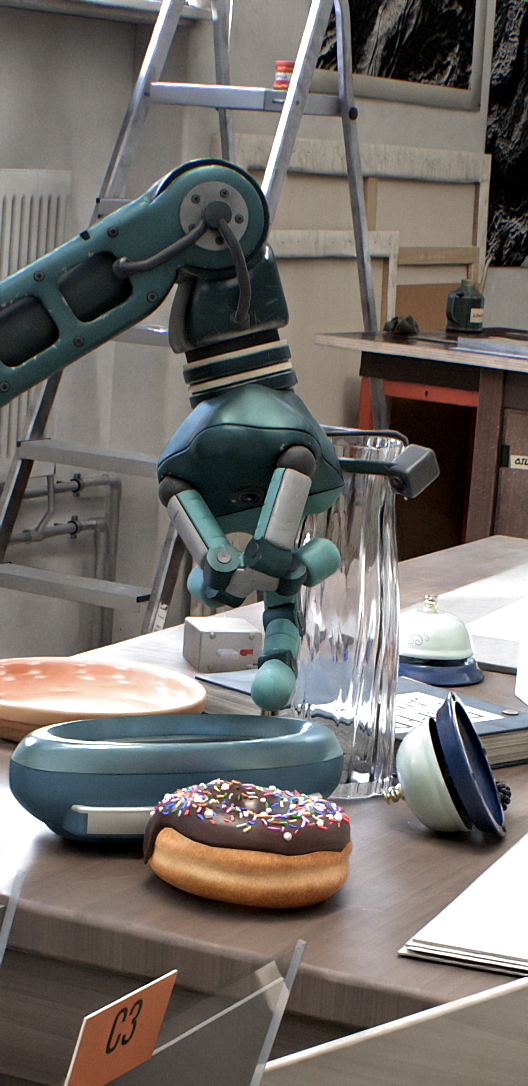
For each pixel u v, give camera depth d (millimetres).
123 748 1319
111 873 1298
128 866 1312
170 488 1352
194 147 5353
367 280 4985
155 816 1266
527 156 7076
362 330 6122
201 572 1365
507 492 4708
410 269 6371
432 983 1166
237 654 1775
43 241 4952
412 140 6357
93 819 1316
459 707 1437
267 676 1334
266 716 1407
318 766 1375
